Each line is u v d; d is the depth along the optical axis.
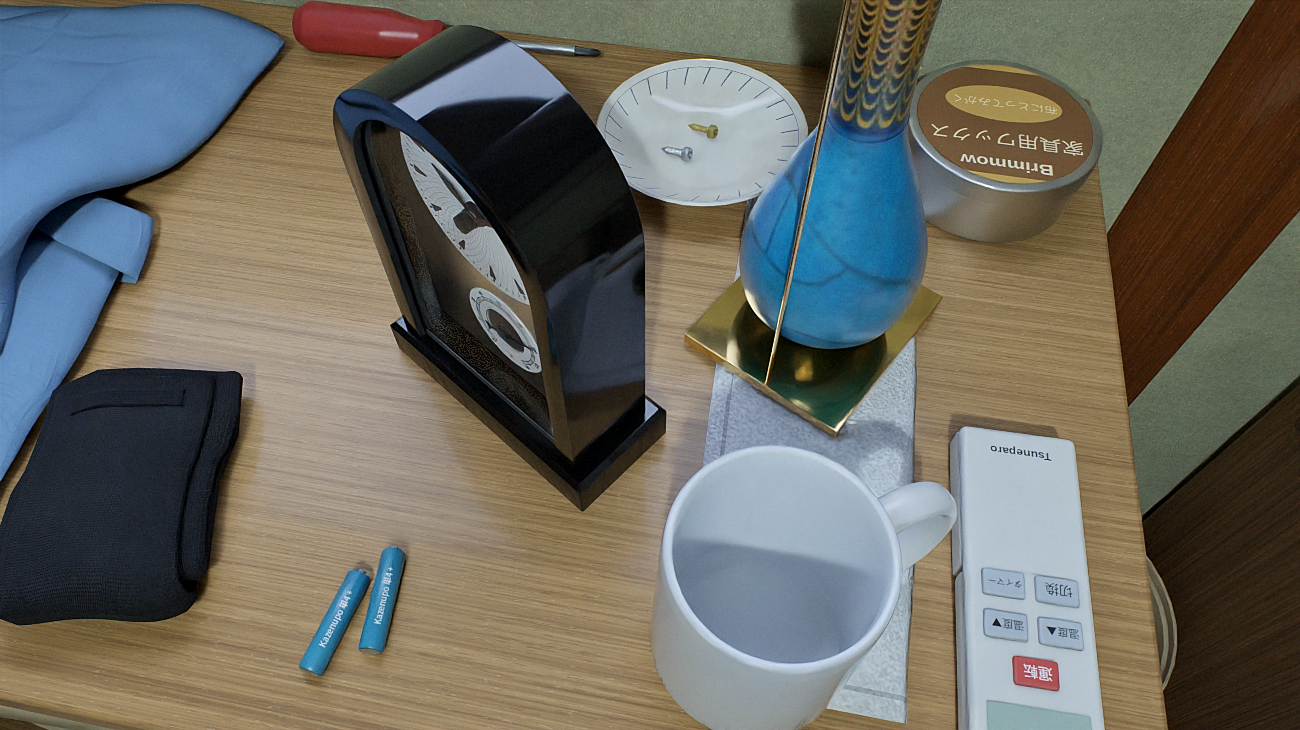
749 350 0.446
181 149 0.519
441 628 0.382
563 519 0.408
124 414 0.407
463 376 0.424
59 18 0.590
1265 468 0.765
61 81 0.559
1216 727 0.778
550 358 0.325
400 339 0.445
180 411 0.409
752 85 0.540
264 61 0.564
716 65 0.546
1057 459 0.397
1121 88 0.556
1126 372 0.779
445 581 0.393
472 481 0.419
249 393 0.446
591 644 0.377
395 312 0.473
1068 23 0.527
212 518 0.398
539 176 0.283
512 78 0.288
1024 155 0.470
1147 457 0.884
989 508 0.386
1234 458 0.814
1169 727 0.853
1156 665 0.371
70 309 0.453
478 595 0.389
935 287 0.479
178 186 0.524
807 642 0.369
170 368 0.455
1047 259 0.489
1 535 0.385
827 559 0.359
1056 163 0.467
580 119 0.291
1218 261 0.655
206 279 0.486
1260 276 0.662
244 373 0.453
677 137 0.534
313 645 0.368
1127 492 0.413
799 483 0.331
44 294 0.451
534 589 0.390
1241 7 0.500
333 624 0.373
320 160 0.534
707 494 0.325
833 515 0.334
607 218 0.299
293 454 0.427
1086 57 0.543
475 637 0.379
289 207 0.514
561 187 0.287
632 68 0.577
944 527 0.345
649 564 0.396
